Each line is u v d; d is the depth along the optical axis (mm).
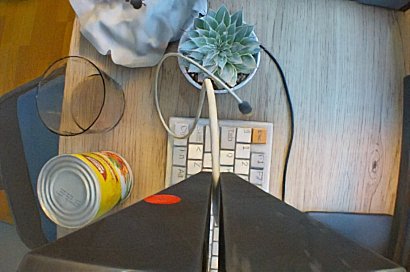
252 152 326
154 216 55
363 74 332
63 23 1141
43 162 639
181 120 339
